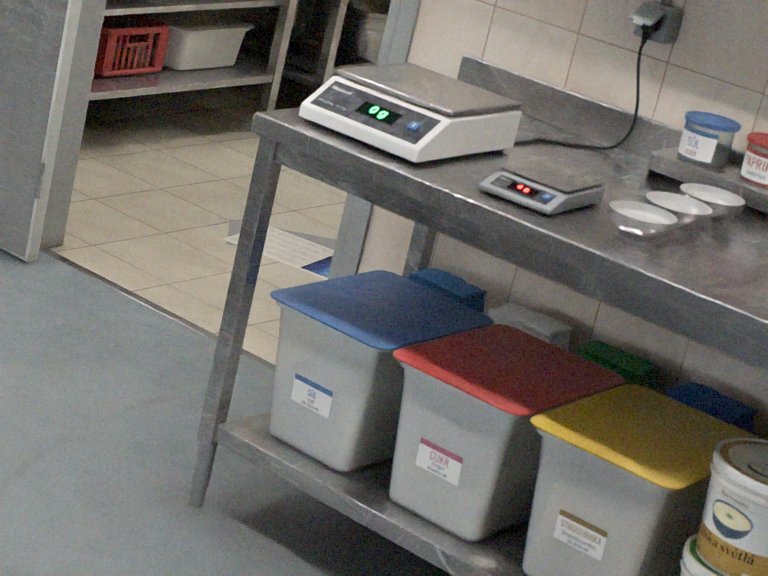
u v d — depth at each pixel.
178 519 4.137
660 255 3.442
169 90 6.608
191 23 6.821
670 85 4.051
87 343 4.962
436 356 3.848
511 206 3.575
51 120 5.269
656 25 3.987
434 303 4.131
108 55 6.504
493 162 3.841
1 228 5.464
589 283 3.453
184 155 6.664
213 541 4.070
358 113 3.822
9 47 5.343
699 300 3.276
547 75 4.252
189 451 4.461
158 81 6.626
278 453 4.042
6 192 5.430
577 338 4.287
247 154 6.801
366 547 4.158
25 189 5.374
